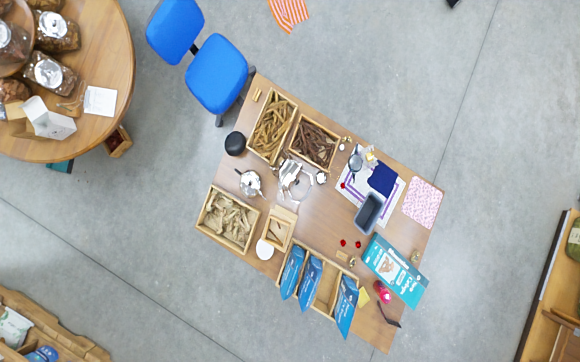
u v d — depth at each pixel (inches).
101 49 78.97
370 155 75.36
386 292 68.35
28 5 70.05
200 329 103.67
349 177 78.61
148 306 104.17
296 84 108.80
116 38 79.14
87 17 79.50
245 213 75.21
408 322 103.67
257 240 77.84
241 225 75.59
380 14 110.32
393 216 78.14
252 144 78.74
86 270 104.95
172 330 103.66
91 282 104.70
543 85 108.60
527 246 105.15
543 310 98.62
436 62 109.19
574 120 107.81
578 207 105.93
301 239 77.83
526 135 107.51
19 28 69.39
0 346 86.66
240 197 78.52
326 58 109.36
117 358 103.14
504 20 110.09
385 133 107.66
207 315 103.94
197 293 104.40
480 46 109.52
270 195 78.53
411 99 108.39
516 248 105.12
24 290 104.58
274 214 65.80
